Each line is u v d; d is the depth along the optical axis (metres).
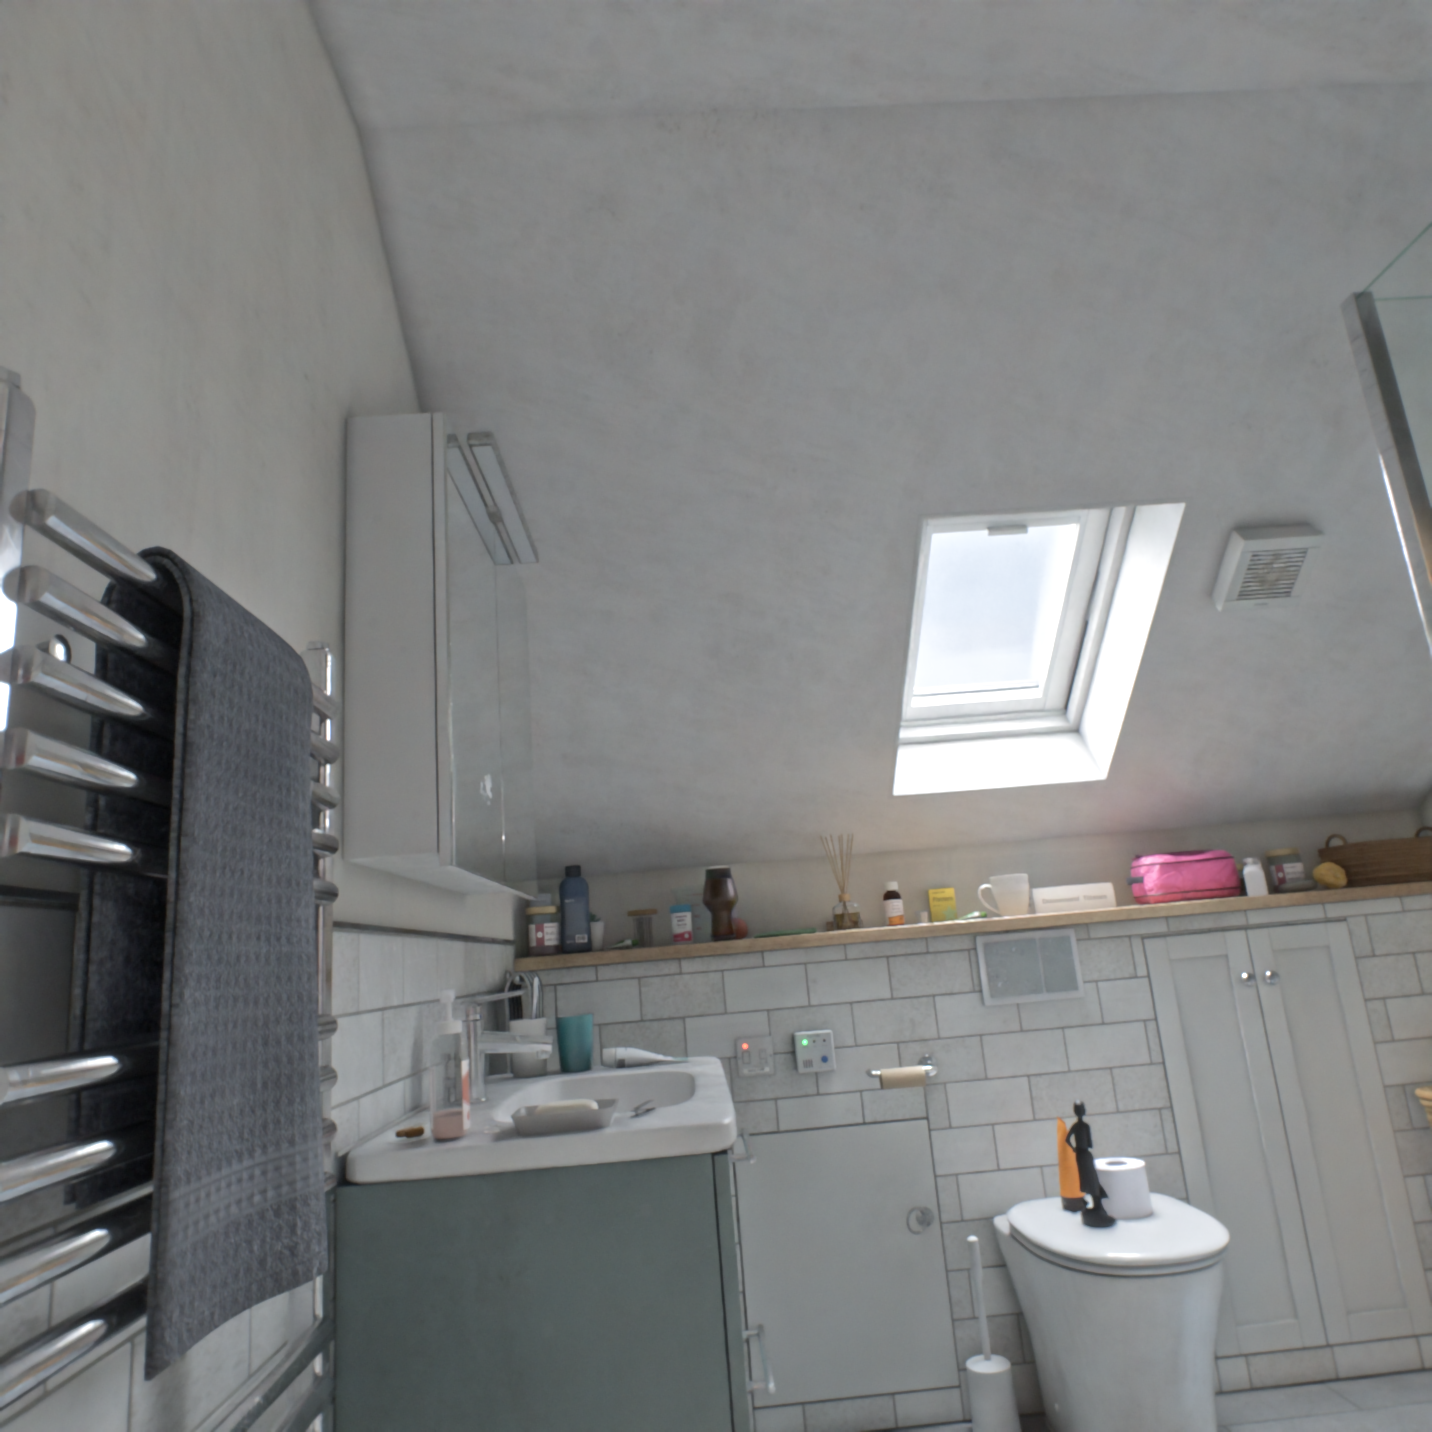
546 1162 1.120
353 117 1.541
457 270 1.712
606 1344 1.086
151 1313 0.540
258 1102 0.672
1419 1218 2.292
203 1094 0.603
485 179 1.628
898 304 1.808
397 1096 1.375
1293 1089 2.351
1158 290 1.830
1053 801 2.652
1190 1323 1.788
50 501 0.529
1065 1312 1.888
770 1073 2.320
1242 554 2.139
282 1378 0.724
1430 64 1.614
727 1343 1.092
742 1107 2.310
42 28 0.731
